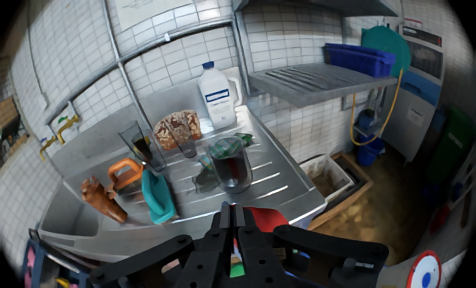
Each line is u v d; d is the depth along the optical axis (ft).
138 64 1.656
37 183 1.063
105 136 1.987
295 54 2.135
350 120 3.453
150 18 1.332
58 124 1.492
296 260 0.188
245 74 2.050
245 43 1.850
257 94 2.282
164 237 0.851
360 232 2.244
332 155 4.110
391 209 2.192
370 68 1.319
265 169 1.224
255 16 1.667
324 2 1.329
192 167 1.442
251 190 1.086
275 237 0.200
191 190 1.201
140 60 1.634
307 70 1.845
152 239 0.837
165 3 1.256
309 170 3.633
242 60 1.921
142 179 0.926
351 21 1.804
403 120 2.608
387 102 3.130
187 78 1.998
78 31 0.907
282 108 2.692
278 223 0.668
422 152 2.700
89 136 1.863
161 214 0.870
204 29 1.650
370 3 0.795
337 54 1.825
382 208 2.376
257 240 0.195
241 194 1.076
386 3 0.529
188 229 0.903
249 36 1.842
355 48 1.364
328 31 1.936
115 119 1.907
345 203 2.770
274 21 1.752
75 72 1.254
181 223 0.949
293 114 2.832
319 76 1.513
